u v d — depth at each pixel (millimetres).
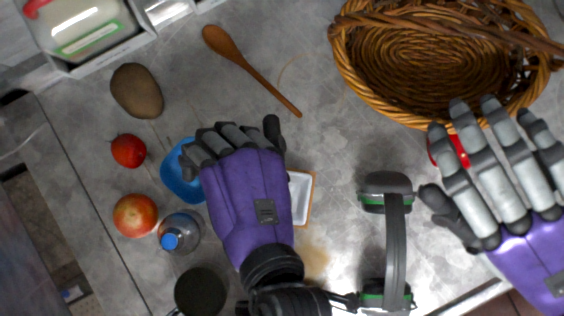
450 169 1147
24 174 1815
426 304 1677
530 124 1155
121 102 1636
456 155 1158
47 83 1670
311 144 1680
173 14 1666
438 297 1677
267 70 1681
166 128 1680
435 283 1678
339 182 1679
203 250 1678
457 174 1141
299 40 1682
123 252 1677
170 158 1660
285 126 1680
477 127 1148
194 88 1681
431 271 1678
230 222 1381
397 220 1485
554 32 1683
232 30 1682
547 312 1226
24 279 1131
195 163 1430
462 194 1141
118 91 1628
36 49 1501
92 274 1677
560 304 1208
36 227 1818
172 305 1677
